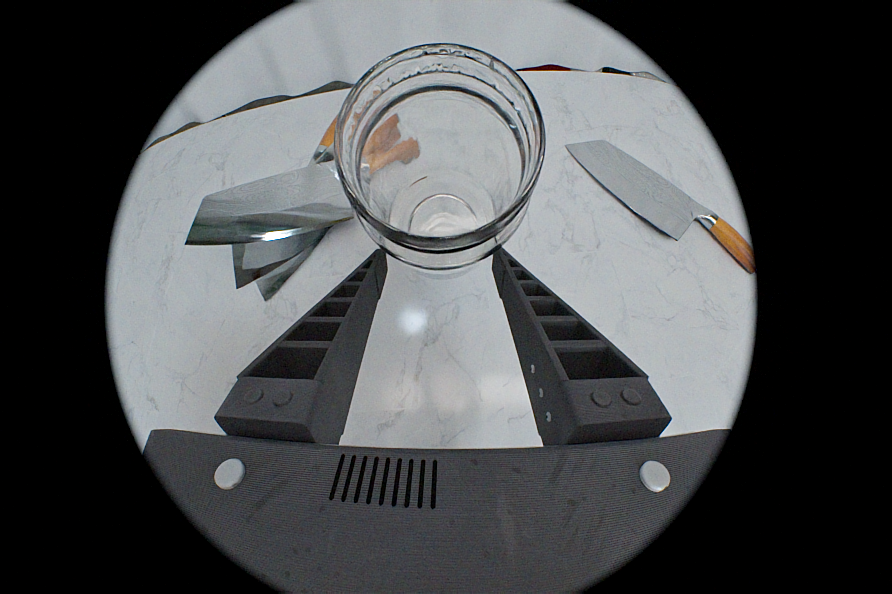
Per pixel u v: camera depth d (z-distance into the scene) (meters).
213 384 0.307
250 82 0.455
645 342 0.291
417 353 0.305
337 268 0.347
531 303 0.101
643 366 0.283
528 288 0.112
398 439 0.277
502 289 0.129
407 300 0.326
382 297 0.330
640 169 0.362
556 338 0.093
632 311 0.304
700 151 0.381
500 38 0.409
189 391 0.306
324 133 0.394
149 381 0.313
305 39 0.400
